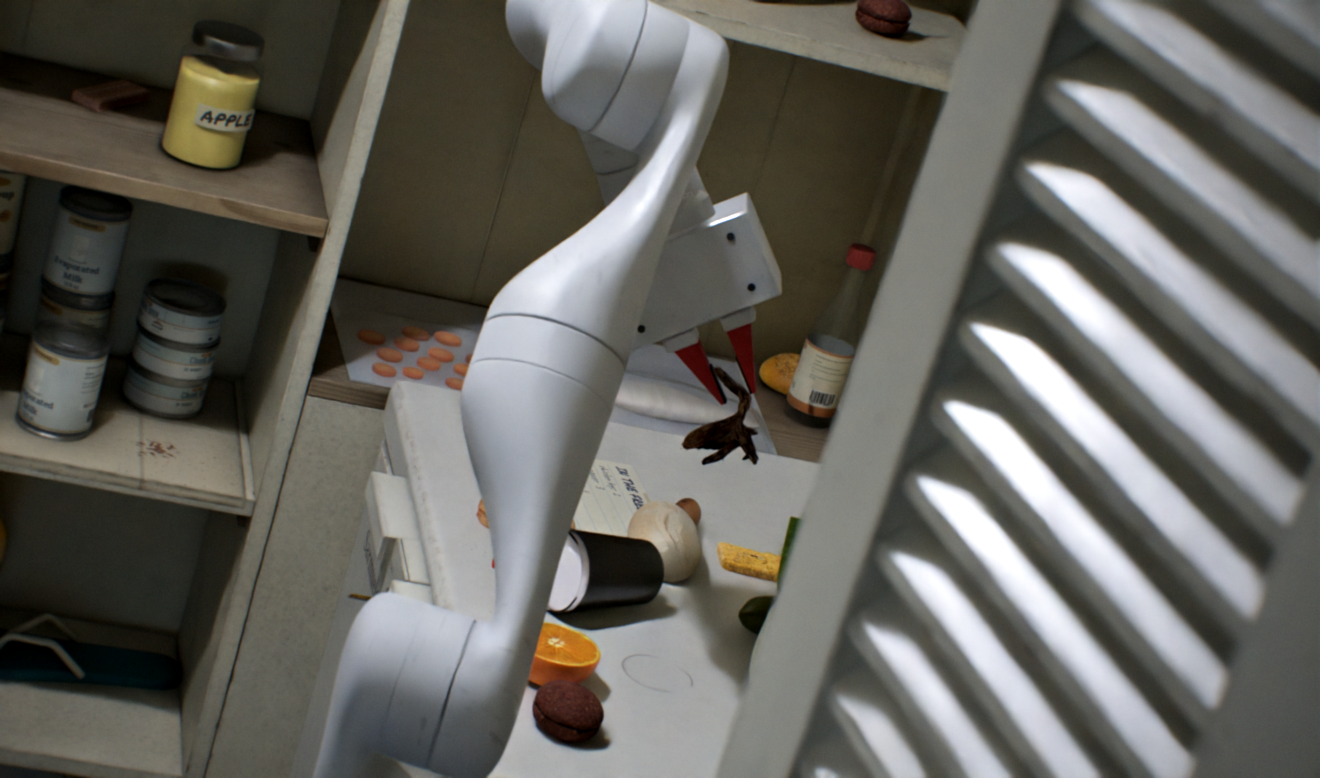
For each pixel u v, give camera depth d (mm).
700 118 1776
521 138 3020
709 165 3069
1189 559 727
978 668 819
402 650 1627
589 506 2579
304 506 2804
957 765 822
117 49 2907
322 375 2761
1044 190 823
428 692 1622
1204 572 719
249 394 2994
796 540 936
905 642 874
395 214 3031
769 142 3071
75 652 3046
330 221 2689
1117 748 745
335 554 2831
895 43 2783
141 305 2897
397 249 3047
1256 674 687
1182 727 736
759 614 2394
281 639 2859
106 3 2886
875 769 868
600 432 1719
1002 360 832
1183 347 764
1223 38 766
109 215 2837
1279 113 725
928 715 842
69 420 2783
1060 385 809
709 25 2675
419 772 2299
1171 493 750
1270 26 727
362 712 1627
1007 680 809
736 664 2367
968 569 833
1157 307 758
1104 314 792
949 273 864
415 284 3067
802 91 3053
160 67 2922
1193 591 723
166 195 2652
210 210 2666
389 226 3035
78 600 3151
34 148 2636
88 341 2791
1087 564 773
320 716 2770
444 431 2643
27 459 2735
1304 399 693
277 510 2801
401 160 3008
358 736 1637
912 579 864
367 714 1628
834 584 906
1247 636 693
